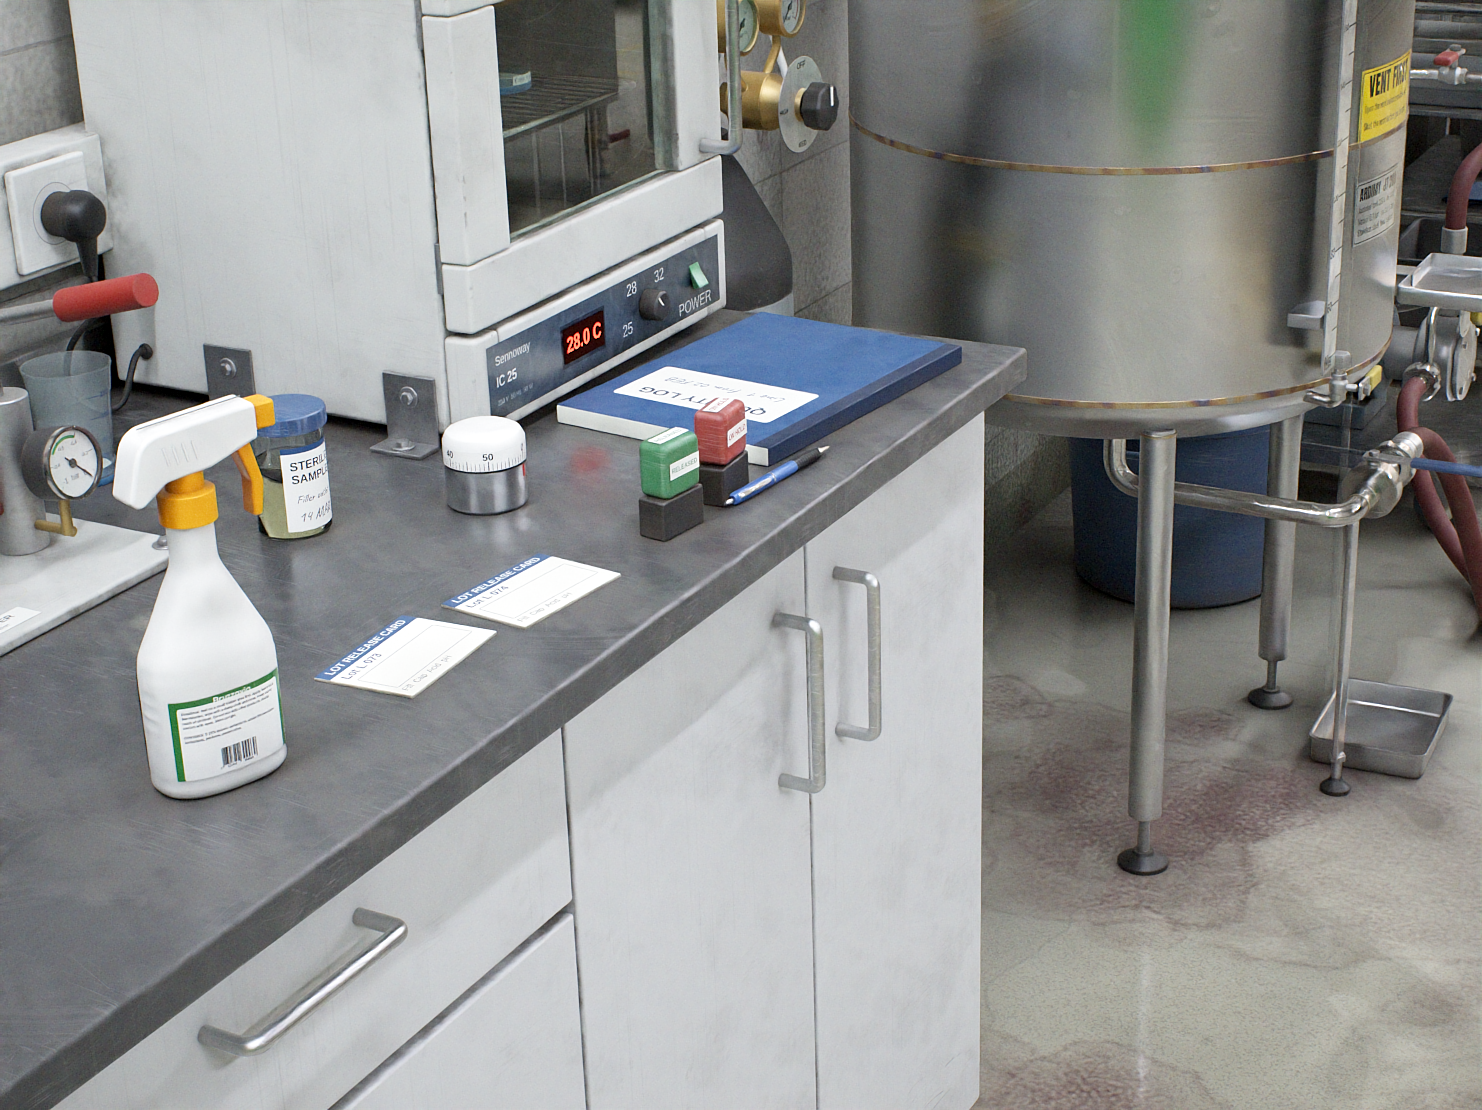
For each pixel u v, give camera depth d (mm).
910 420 2001
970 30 2756
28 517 1758
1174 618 3809
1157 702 3012
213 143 1976
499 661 1596
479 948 1600
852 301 3144
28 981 1255
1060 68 2718
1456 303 3023
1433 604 3826
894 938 2220
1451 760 3347
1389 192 2910
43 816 1419
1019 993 2851
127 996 1240
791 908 2015
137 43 1979
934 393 2061
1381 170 2877
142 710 1422
